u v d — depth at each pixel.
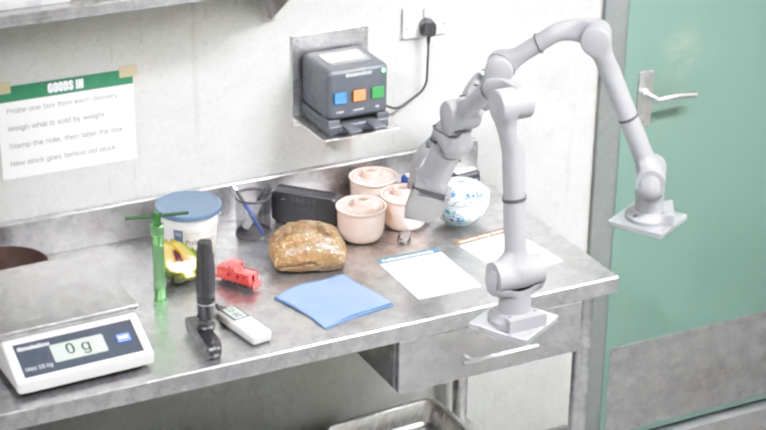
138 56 3.968
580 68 4.517
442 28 4.279
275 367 3.635
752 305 5.095
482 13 4.326
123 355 3.527
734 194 4.907
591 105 4.576
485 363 3.887
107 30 3.912
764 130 4.869
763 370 5.211
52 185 3.991
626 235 4.790
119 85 3.971
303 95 4.166
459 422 4.485
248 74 4.106
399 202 4.103
